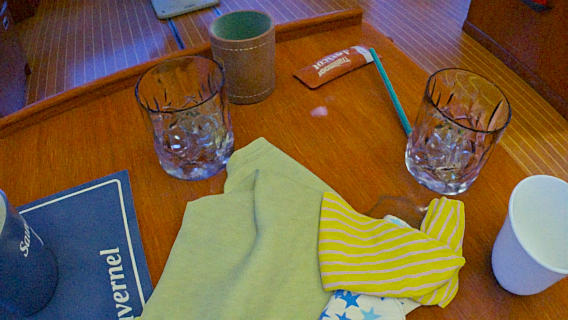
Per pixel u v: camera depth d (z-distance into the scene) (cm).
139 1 226.3
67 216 35.1
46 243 33.0
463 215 34.1
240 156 39.0
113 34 199.8
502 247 27.6
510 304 29.1
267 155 40.1
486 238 33.7
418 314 29.4
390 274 29.0
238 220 32.3
